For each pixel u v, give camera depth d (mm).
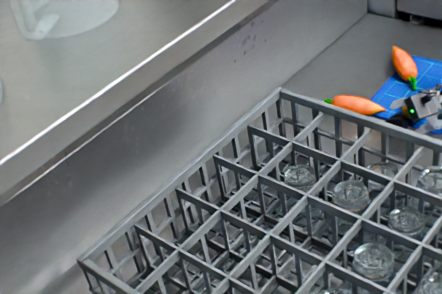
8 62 684
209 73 1256
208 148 1103
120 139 1126
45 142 579
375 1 1641
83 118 604
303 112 1377
